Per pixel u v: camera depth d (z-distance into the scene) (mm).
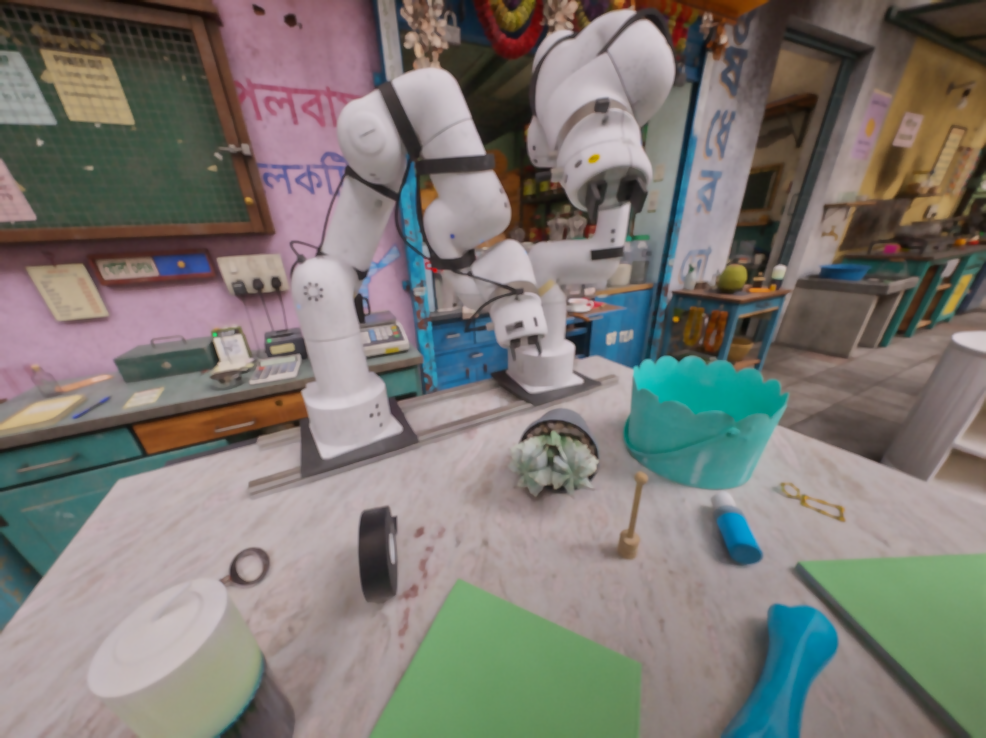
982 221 3378
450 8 1201
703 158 2083
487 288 483
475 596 313
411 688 252
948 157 3525
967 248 3083
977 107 3416
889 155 3013
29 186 984
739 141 2162
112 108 968
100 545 402
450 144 395
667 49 286
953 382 1334
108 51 958
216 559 376
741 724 209
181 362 1123
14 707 261
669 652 274
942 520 377
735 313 2015
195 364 1141
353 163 396
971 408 1282
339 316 460
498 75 2228
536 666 261
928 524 373
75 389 1058
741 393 499
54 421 855
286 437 578
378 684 263
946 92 3048
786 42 2276
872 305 2714
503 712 237
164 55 1005
